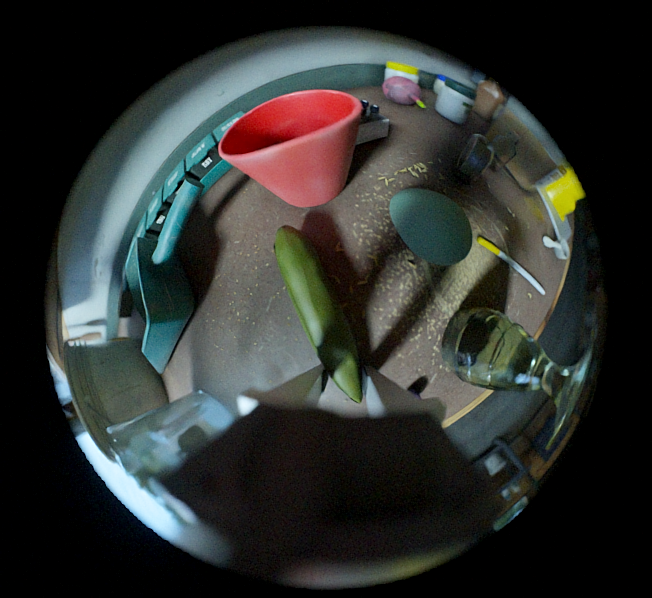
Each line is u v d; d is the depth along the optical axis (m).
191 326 0.188
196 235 0.180
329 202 0.149
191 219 0.182
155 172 0.116
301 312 0.124
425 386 0.144
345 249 0.150
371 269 0.147
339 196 0.147
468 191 0.119
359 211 0.145
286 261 0.117
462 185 0.120
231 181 0.167
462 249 0.087
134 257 0.122
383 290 0.147
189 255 0.184
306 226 0.154
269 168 0.075
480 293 0.128
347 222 0.148
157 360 0.143
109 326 0.247
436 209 0.082
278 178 0.089
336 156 0.079
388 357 0.149
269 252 0.162
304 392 0.082
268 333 0.167
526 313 0.111
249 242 0.165
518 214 0.100
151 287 0.110
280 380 0.168
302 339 0.161
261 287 0.165
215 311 0.178
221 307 0.176
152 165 0.096
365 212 0.144
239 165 0.071
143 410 0.143
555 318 0.593
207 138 0.110
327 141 0.061
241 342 0.173
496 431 0.827
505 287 0.120
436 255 0.100
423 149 0.123
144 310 0.194
